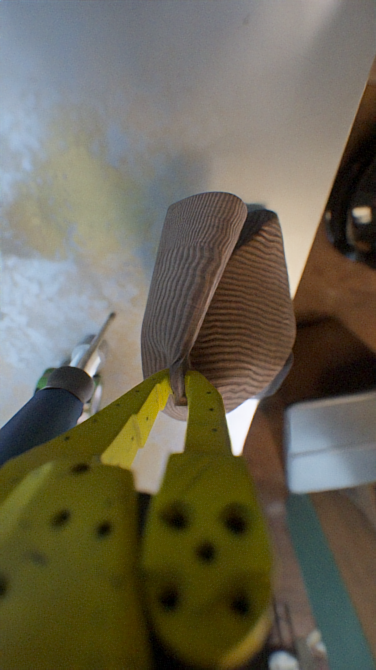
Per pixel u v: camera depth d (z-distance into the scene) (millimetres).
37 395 127
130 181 187
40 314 240
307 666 2742
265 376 160
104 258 215
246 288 167
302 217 202
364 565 1389
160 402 111
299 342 1065
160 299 134
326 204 945
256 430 1568
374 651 1119
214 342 139
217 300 153
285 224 204
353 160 874
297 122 172
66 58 156
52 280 224
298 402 796
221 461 56
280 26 150
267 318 172
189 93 164
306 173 187
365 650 1132
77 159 180
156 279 147
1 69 158
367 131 847
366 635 1159
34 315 240
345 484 1011
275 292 183
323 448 898
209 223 127
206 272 122
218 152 180
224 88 163
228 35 152
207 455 58
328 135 176
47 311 239
